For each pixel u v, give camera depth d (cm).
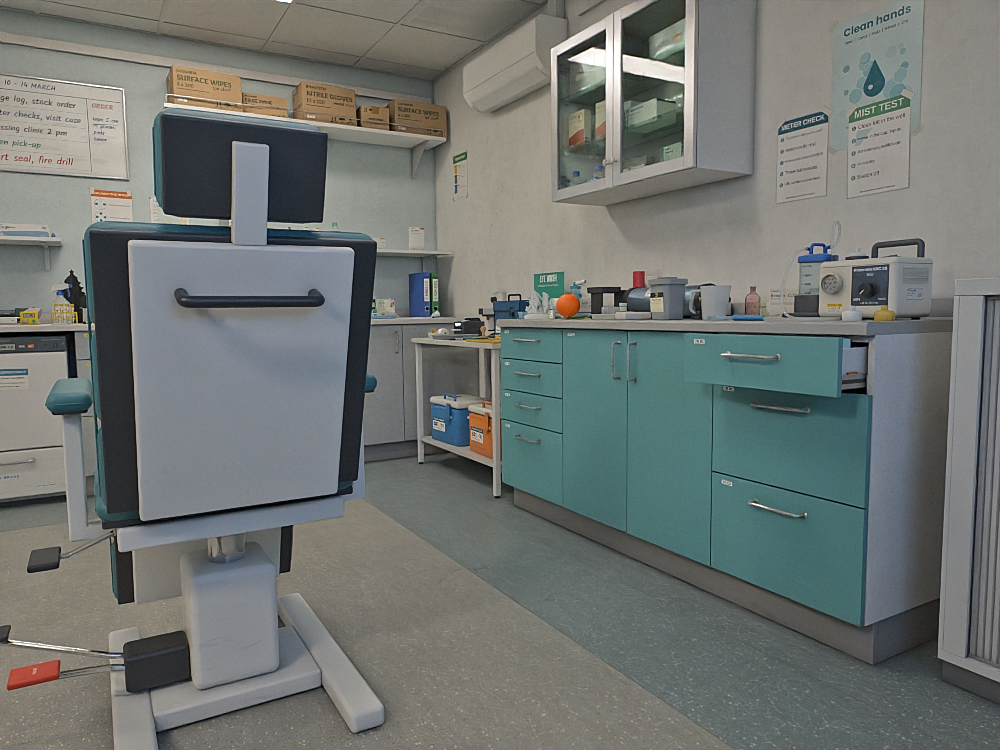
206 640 164.2
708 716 161.2
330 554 272.5
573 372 279.1
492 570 253.5
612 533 273.7
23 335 370.6
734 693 170.7
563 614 216.1
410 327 441.7
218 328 130.9
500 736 154.6
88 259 120.7
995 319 161.7
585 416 273.8
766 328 195.6
